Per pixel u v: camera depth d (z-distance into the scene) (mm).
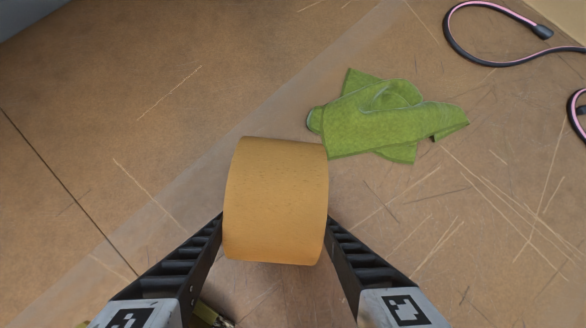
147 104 283
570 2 373
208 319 230
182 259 120
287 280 248
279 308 241
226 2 326
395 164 287
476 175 291
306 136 287
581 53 350
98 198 254
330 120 277
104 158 264
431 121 275
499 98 320
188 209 258
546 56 343
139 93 286
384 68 318
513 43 345
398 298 86
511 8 361
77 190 254
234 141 280
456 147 298
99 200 253
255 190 149
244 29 318
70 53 292
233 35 314
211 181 267
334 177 278
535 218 283
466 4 349
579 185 297
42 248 239
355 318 97
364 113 259
